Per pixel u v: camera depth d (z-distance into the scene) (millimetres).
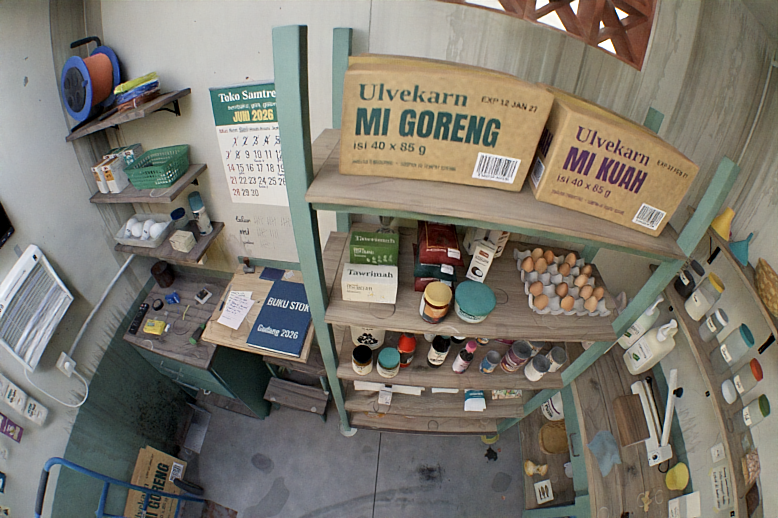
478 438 1591
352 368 948
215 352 996
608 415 890
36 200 414
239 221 1009
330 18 533
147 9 409
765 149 373
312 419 1607
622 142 376
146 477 876
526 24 501
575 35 502
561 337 688
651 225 459
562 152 426
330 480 1349
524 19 504
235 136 764
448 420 1494
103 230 793
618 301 1032
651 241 465
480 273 786
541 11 484
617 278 1073
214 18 494
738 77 329
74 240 633
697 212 414
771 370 338
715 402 482
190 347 976
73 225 619
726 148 533
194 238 899
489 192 499
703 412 639
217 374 1017
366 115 420
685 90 474
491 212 450
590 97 599
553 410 1420
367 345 976
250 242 1082
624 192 432
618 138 374
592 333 701
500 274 842
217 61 590
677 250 461
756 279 407
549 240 971
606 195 449
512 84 374
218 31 525
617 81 543
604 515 594
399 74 374
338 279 776
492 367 917
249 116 720
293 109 361
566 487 1178
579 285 799
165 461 1056
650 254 496
